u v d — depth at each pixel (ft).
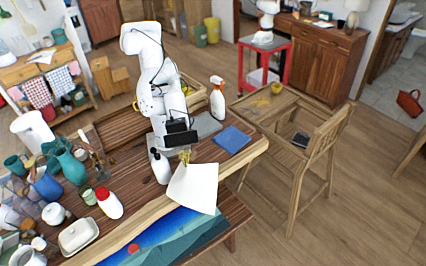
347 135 7.206
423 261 4.282
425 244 4.517
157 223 3.916
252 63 10.952
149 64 2.694
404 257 4.368
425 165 6.080
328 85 7.702
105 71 8.607
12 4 6.271
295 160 4.363
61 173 3.546
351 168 6.253
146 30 2.914
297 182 4.041
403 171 5.999
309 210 5.459
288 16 7.685
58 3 7.000
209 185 2.928
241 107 4.579
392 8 6.019
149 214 2.990
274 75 8.043
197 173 2.810
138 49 2.694
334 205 5.484
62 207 2.903
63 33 7.237
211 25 12.200
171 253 3.523
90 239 2.708
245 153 3.671
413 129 7.223
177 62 11.463
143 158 3.708
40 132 6.495
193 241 3.661
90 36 13.672
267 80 7.310
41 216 2.967
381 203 5.361
